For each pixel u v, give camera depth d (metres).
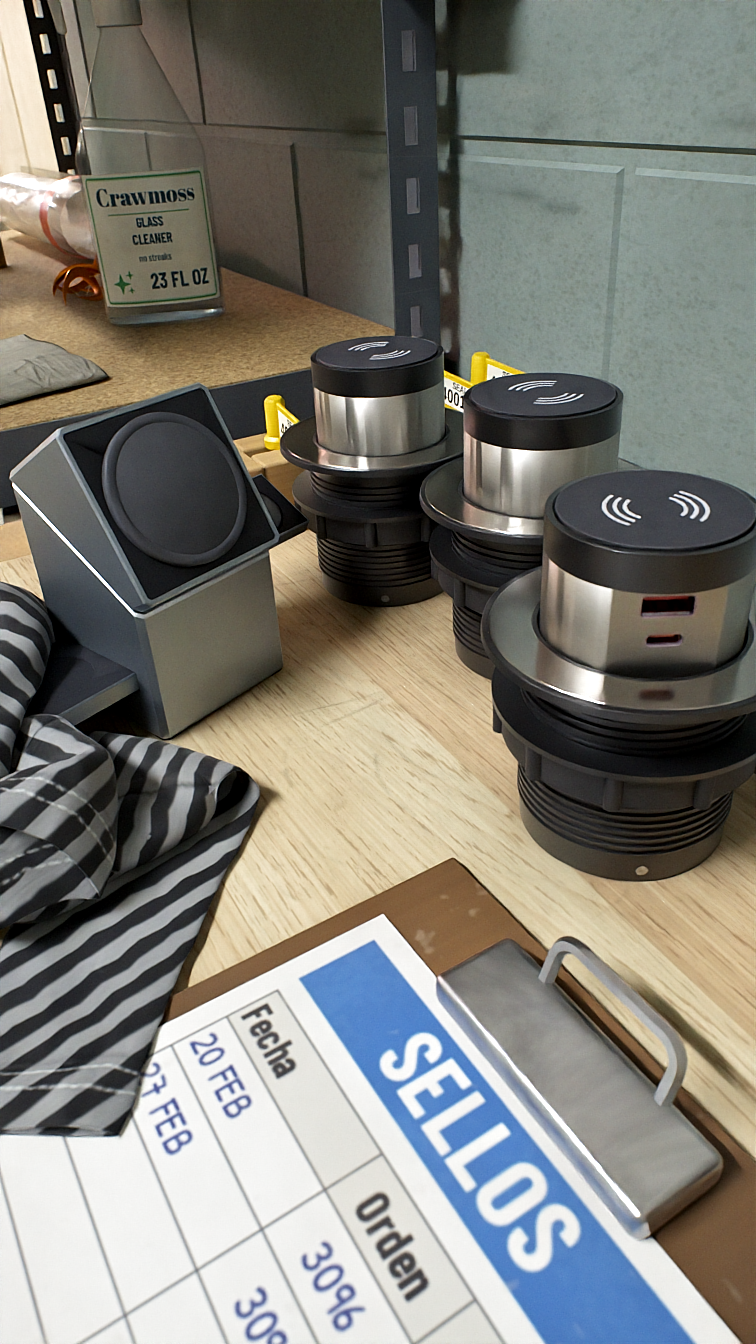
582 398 0.337
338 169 0.735
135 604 0.325
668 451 0.519
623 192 0.494
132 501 0.321
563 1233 0.198
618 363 0.536
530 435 0.325
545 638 0.271
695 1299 0.186
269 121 0.811
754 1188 0.204
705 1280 0.190
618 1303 0.186
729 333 0.459
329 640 0.417
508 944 0.250
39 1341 0.186
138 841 0.294
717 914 0.274
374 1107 0.224
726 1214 0.200
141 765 0.321
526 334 0.595
